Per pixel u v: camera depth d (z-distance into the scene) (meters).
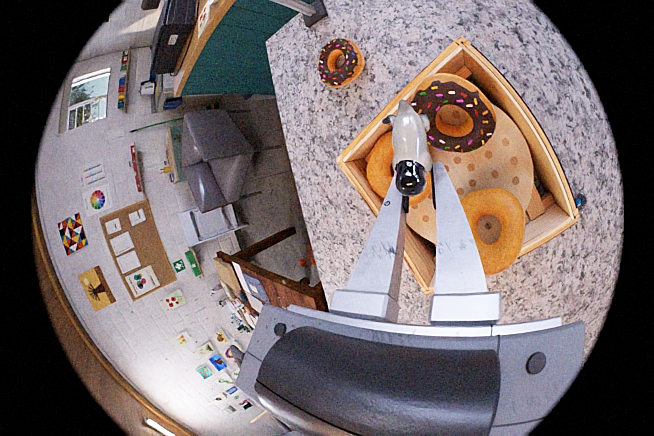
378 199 0.285
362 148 0.272
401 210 0.104
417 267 0.262
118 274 1.475
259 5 0.389
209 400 2.070
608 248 0.086
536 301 0.213
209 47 0.526
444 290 0.065
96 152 1.199
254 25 0.493
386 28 0.242
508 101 0.131
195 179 1.708
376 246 0.097
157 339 1.740
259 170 2.076
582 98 0.078
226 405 2.299
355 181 0.280
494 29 0.135
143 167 1.751
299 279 2.273
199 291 2.348
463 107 0.152
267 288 1.003
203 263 2.426
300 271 2.198
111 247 1.423
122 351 1.264
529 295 0.223
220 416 2.134
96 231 1.270
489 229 0.218
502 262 0.153
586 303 0.121
